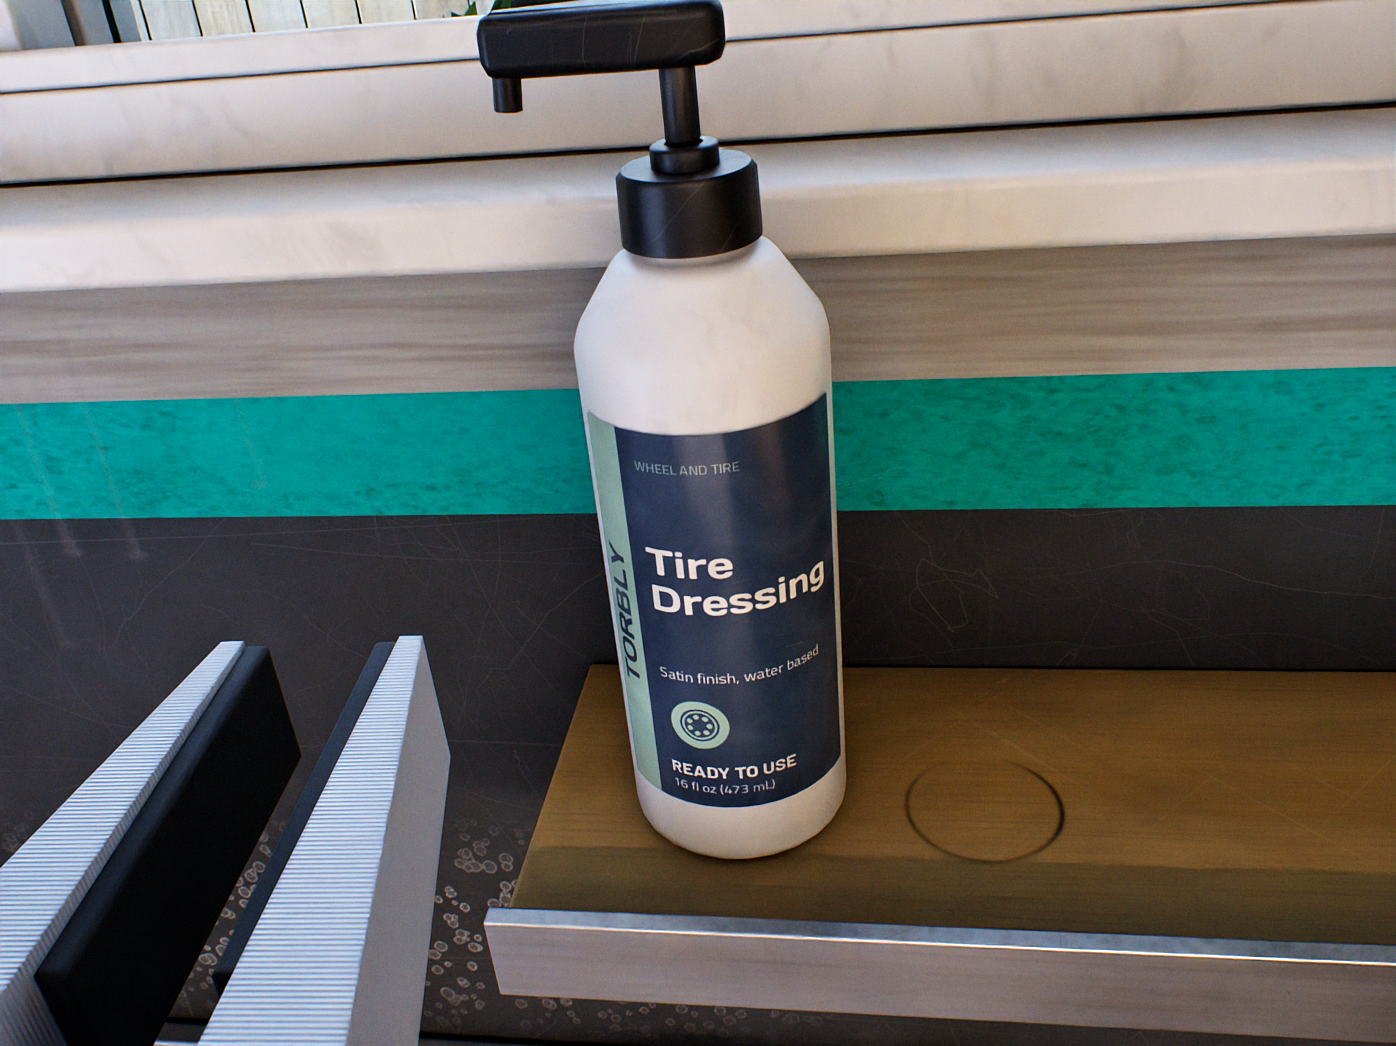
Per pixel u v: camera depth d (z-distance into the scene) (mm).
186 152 403
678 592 309
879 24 356
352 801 80
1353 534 380
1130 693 401
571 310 379
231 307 395
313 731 480
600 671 438
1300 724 381
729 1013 527
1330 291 345
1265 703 391
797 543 308
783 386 287
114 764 86
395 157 395
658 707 332
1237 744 376
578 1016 541
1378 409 360
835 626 334
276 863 77
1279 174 311
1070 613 408
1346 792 355
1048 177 320
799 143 370
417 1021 80
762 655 318
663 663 323
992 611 411
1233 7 341
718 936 316
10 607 470
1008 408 375
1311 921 317
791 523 304
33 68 396
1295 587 392
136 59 390
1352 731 377
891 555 406
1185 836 346
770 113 372
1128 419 372
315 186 377
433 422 405
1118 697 400
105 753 502
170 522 440
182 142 402
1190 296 351
